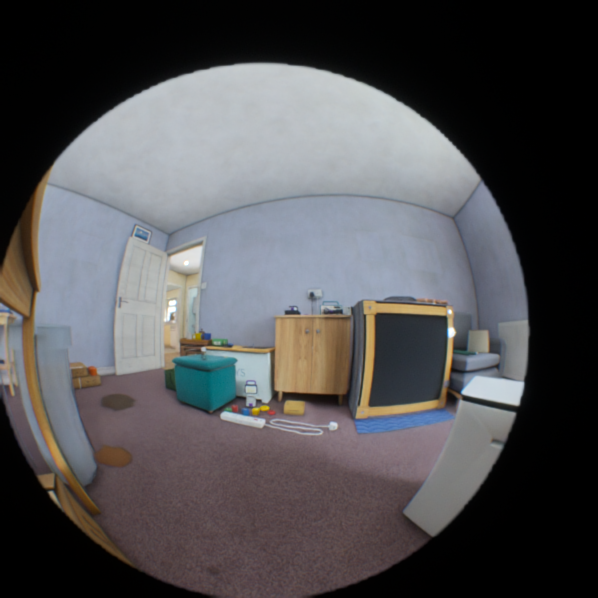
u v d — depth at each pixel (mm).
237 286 2123
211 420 1094
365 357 1020
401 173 847
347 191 1547
